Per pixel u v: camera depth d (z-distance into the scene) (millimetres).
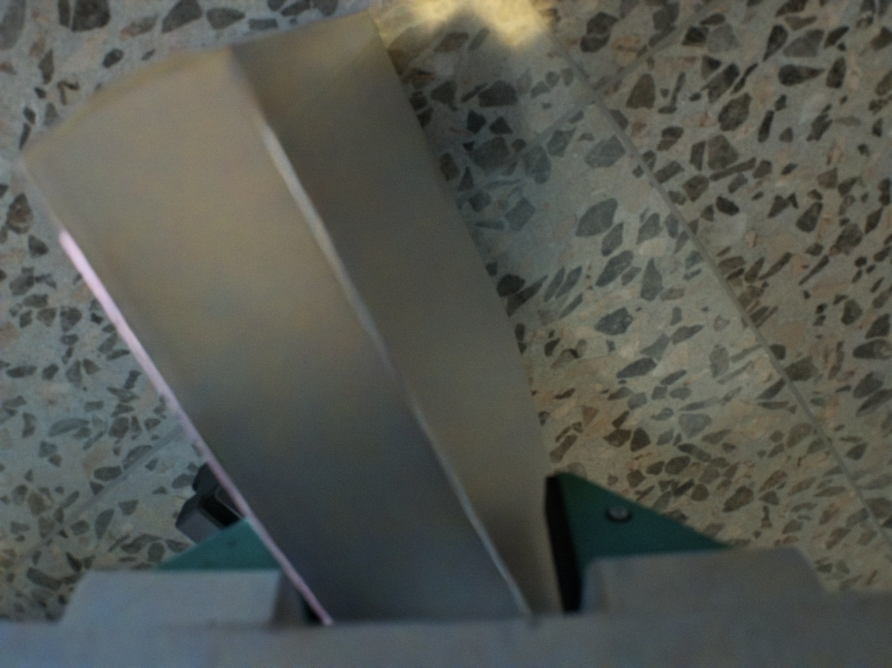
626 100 246
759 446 312
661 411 302
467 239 243
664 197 261
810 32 237
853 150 255
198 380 74
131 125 63
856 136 253
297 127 74
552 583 118
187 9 228
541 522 135
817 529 335
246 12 229
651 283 276
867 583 354
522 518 115
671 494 321
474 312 170
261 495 81
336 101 103
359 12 196
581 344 286
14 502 312
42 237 259
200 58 61
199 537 272
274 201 66
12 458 302
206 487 277
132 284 69
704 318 283
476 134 249
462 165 254
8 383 286
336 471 80
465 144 251
